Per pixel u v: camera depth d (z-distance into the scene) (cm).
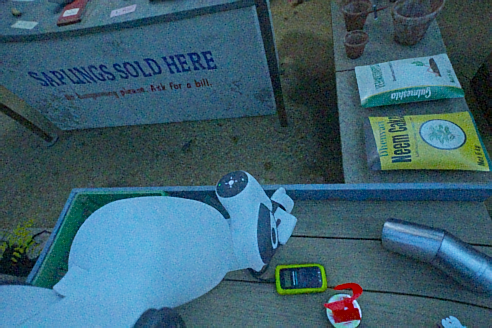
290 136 194.7
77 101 219.1
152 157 214.8
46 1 187.1
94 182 214.9
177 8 147.2
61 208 209.1
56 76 198.7
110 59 180.5
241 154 196.8
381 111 130.7
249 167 189.5
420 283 69.4
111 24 155.9
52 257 78.6
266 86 185.5
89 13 167.5
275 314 72.9
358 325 66.3
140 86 198.0
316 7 264.4
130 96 207.8
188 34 159.3
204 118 220.0
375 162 111.8
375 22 162.8
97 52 177.0
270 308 73.9
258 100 197.1
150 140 224.7
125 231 22.0
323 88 210.7
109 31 163.3
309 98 208.8
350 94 140.1
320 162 178.9
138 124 235.9
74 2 175.2
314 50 234.4
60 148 244.8
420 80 122.9
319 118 197.2
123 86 199.8
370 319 67.9
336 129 189.2
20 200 222.6
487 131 165.2
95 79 197.0
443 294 67.5
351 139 126.7
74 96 214.5
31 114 280.4
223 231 32.0
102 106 221.0
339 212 82.7
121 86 200.0
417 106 127.7
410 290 69.1
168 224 24.1
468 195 73.8
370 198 81.0
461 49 199.6
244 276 79.5
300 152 186.2
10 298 20.3
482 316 65.0
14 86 212.9
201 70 180.0
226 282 79.8
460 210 75.8
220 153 201.6
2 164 249.6
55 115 237.5
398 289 69.7
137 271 21.3
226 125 214.0
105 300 19.9
